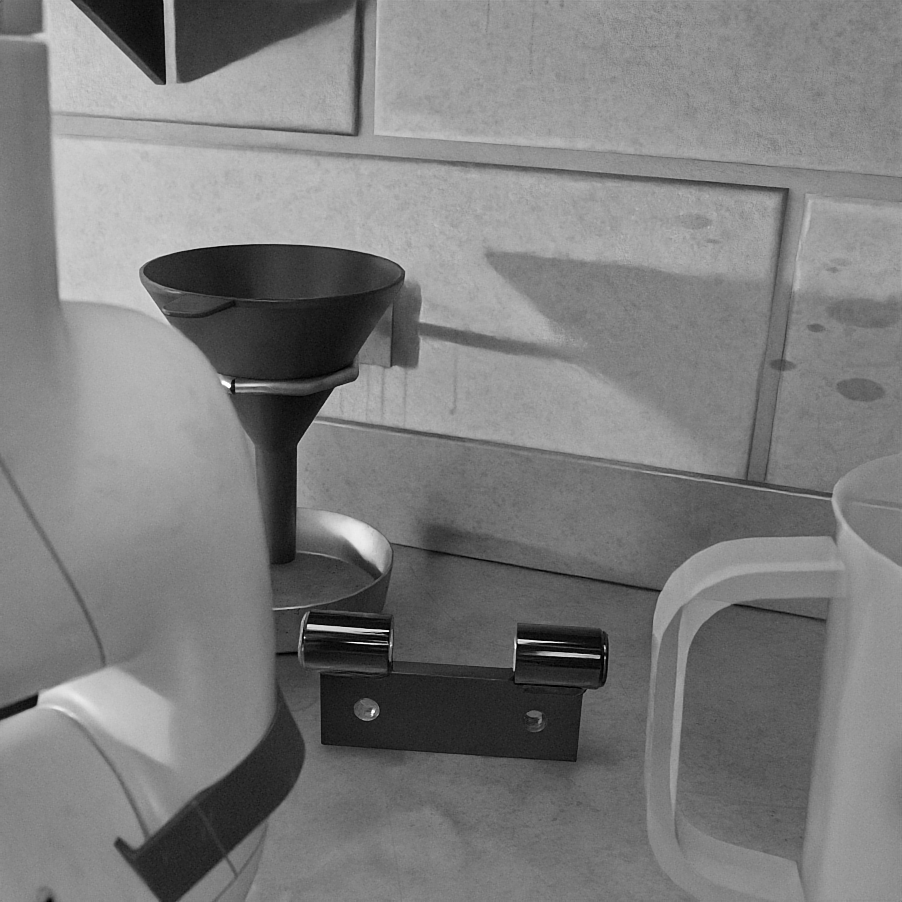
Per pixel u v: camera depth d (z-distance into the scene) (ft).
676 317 1.972
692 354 1.984
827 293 1.879
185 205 2.184
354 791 1.529
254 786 0.894
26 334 0.677
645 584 2.101
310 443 2.220
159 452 0.758
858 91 1.767
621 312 1.998
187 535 0.776
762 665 1.871
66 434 0.711
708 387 1.994
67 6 2.128
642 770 1.597
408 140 2.024
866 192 1.822
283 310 1.626
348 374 1.801
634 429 2.059
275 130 2.093
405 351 2.144
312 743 1.625
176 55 2.094
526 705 1.581
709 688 1.801
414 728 1.604
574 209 1.965
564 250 1.993
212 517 0.795
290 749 0.929
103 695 0.902
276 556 1.941
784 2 1.759
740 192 1.874
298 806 1.495
